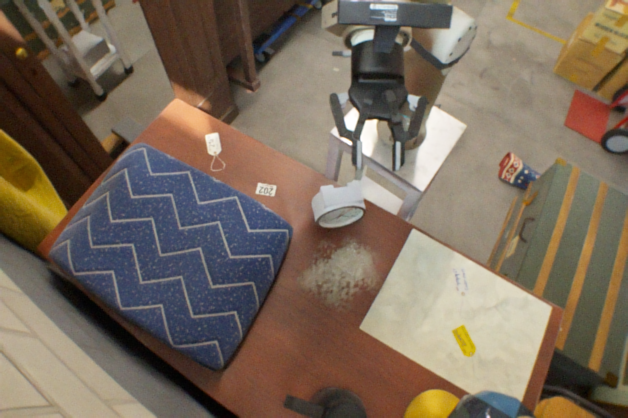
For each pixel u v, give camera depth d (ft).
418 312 2.228
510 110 7.237
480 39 8.271
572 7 9.028
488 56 7.992
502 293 2.268
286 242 2.290
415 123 1.575
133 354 2.150
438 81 2.753
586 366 3.643
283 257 2.307
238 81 6.741
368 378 2.058
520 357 2.081
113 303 1.967
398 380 2.049
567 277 4.113
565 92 7.524
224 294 2.053
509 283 2.297
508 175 6.363
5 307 1.283
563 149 6.795
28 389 0.890
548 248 4.264
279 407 1.990
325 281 2.327
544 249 4.284
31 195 2.649
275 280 2.331
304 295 2.287
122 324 2.197
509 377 2.030
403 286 2.305
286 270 2.360
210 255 2.110
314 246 2.433
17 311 1.340
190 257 2.116
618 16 6.359
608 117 7.169
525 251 4.323
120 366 1.710
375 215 2.531
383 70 1.505
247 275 2.133
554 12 8.904
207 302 2.007
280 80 7.548
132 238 2.147
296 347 2.144
